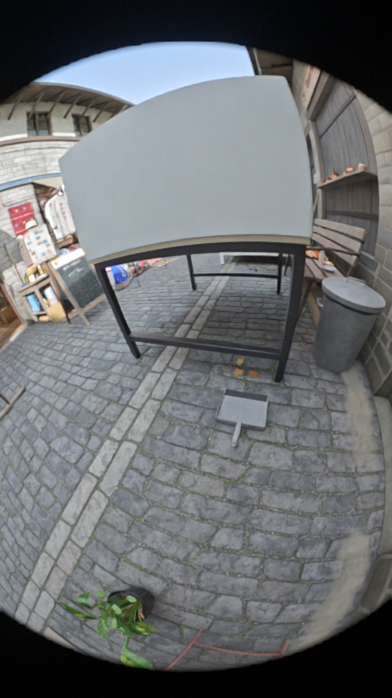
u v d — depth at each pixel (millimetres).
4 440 919
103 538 497
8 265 2050
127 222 643
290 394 922
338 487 494
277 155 297
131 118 275
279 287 1747
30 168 1456
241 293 1936
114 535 513
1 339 2855
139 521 569
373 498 375
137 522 564
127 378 1236
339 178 682
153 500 637
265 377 1036
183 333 1523
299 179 328
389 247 500
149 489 677
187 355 1313
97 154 413
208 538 488
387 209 389
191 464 746
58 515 559
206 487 656
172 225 602
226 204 484
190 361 1257
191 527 532
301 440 714
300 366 1039
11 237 1900
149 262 3789
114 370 1324
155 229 634
